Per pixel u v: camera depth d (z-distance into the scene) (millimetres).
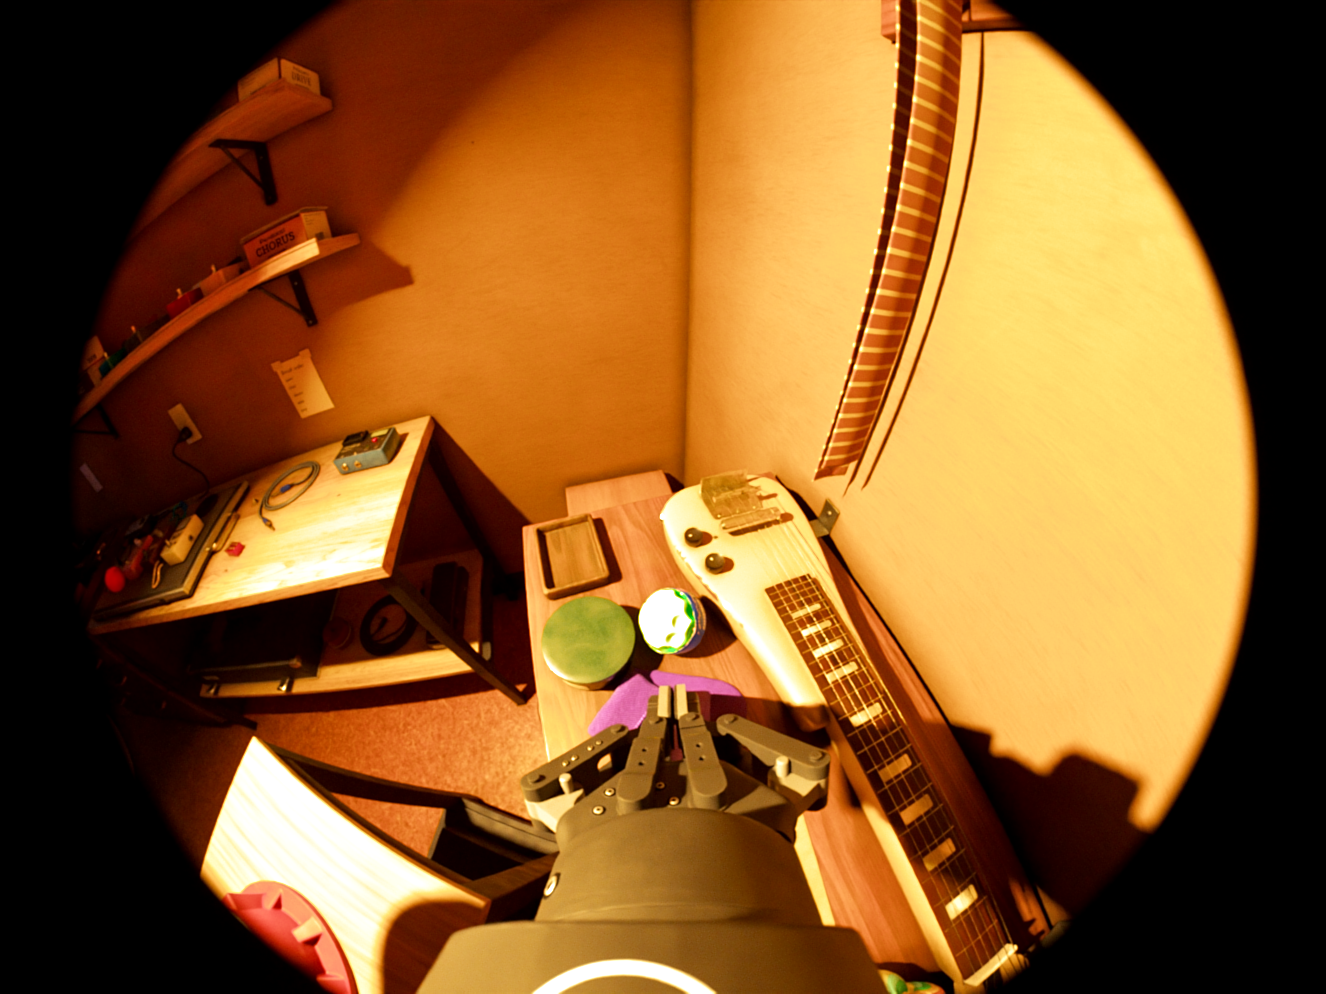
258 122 181
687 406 983
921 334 274
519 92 395
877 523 394
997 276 184
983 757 249
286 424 631
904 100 139
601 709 321
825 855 218
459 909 187
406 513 594
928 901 141
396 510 539
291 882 147
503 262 612
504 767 854
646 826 69
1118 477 133
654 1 309
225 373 481
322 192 377
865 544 422
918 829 186
